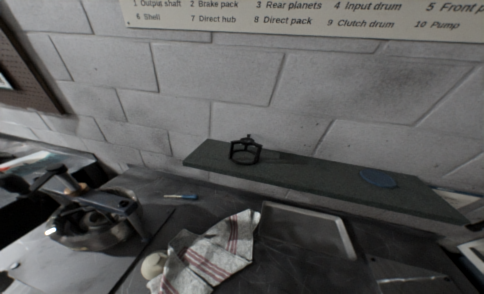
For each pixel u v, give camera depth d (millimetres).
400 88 398
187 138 701
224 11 385
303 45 392
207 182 853
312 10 346
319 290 509
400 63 368
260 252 598
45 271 489
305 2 341
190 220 694
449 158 476
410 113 427
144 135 762
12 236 806
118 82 602
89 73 610
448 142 449
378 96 421
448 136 439
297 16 358
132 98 635
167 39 462
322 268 566
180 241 605
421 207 404
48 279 473
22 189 300
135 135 779
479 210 563
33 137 1063
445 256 641
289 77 445
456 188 532
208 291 475
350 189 445
